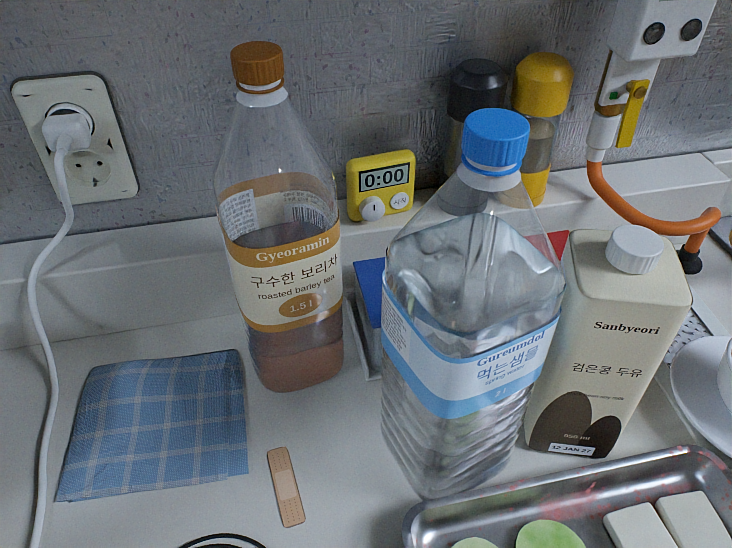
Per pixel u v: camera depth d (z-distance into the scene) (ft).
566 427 1.578
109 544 1.503
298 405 1.806
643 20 1.542
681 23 1.571
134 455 1.661
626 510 1.514
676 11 1.544
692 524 1.488
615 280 1.273
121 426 1.729
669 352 1.949
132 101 1.692
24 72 1.576
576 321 1.310
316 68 1.744
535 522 1.508
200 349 1.965
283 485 1.615
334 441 1.716
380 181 1.882
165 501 1.586
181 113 1.748
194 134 1.802
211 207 1.993
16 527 1.535
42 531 1.528
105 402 1.773
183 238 1.924
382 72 1.798
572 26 1.831
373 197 1.907
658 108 2.120
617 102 1.821
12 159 1.731
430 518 1.503
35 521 1.527
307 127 1.868
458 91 1.723
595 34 1.867
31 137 1.670
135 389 1.795
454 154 1.880
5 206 1.827
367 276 1.853
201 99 1.732
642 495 1.590
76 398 1.825
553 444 1.642
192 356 1.927
